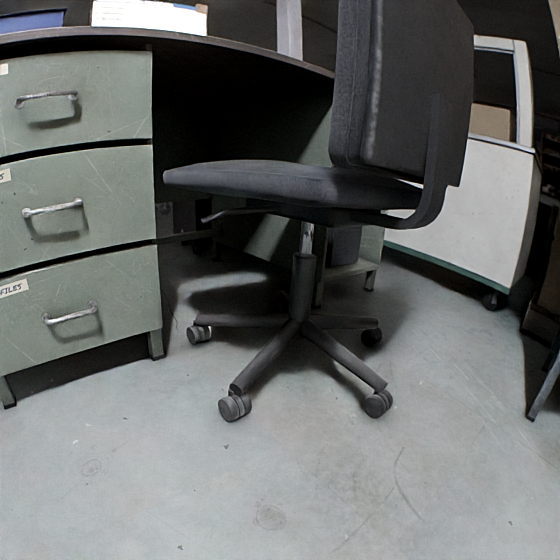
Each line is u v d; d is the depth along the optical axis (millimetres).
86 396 704
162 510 470
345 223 540
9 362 590
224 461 561
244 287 1267
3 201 459
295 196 389
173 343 906
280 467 547
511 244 959
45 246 542
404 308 1135
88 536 417
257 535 434
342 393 719
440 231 1242
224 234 1430
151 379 765
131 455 566
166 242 1308
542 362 801
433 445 563
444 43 277
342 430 619
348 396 709
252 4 2046
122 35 397
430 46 267
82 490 491
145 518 456
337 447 582
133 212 610
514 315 1140
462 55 314
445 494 458
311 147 884
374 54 244
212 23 2551
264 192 430
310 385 747
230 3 2041
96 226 582
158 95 948
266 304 1131
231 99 1063
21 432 592
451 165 448
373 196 427
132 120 518
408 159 360
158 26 782
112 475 524
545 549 294
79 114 460
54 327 620
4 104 374
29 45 338
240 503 485
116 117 499
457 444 556
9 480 486
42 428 608
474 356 844
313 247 1023
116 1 652
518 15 753
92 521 441
